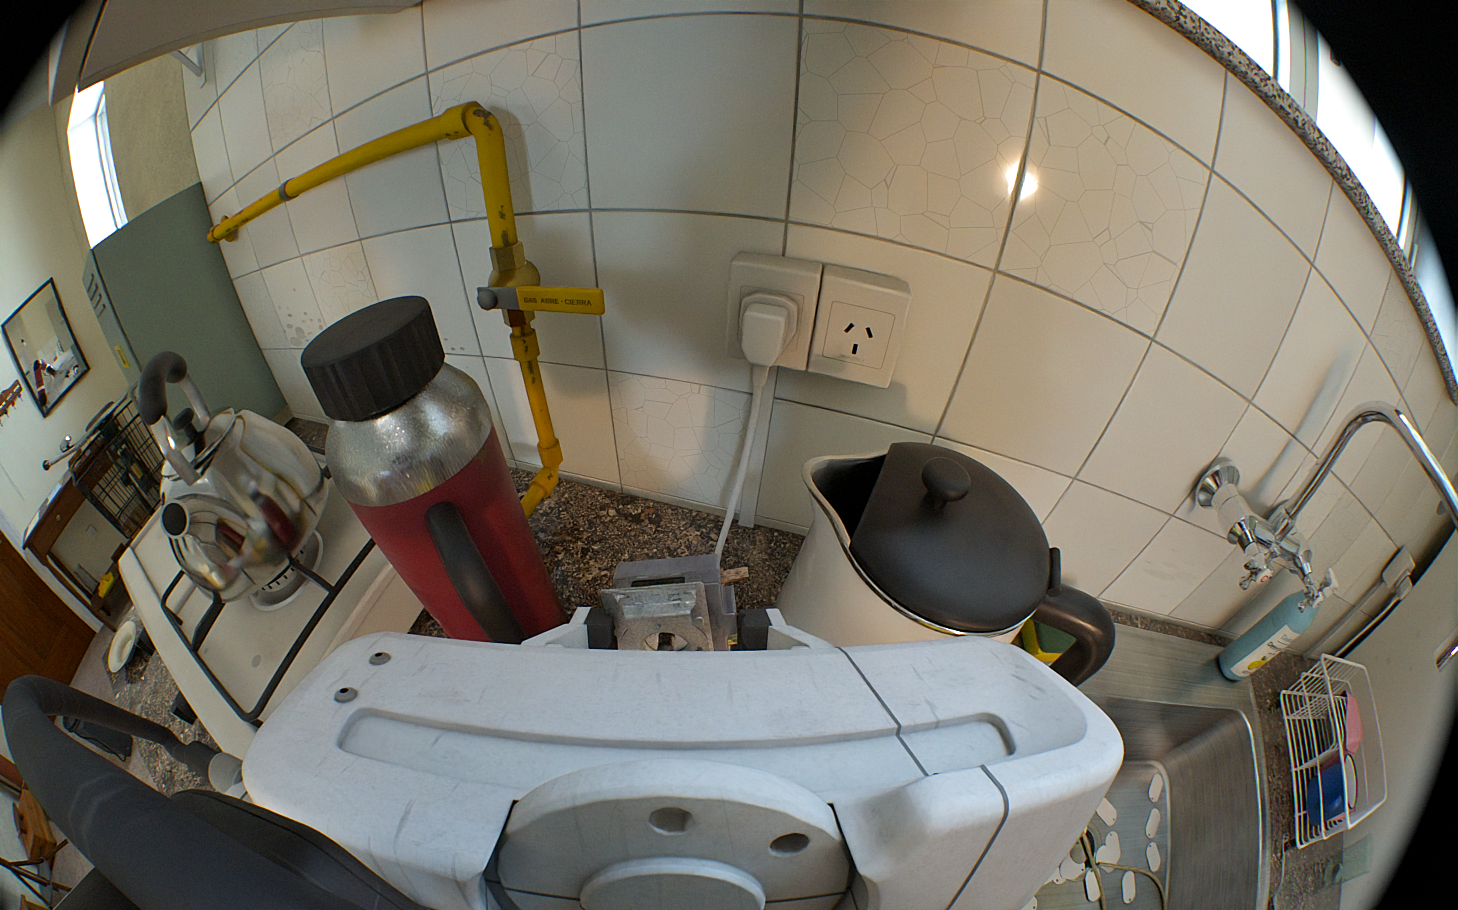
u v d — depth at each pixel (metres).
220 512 0.214
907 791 0.054
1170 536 0.302
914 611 0.168
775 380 0.344
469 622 0.261
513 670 0.102
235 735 0.210
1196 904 0.165
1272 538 0.180
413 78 0.219
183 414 0.207
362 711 0.080
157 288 0.307
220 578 0.236
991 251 0.228
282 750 0.059
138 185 0.283
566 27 0.185
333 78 0.209
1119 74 0.094
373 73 0.211
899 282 0.256
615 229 0.304
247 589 0.256
